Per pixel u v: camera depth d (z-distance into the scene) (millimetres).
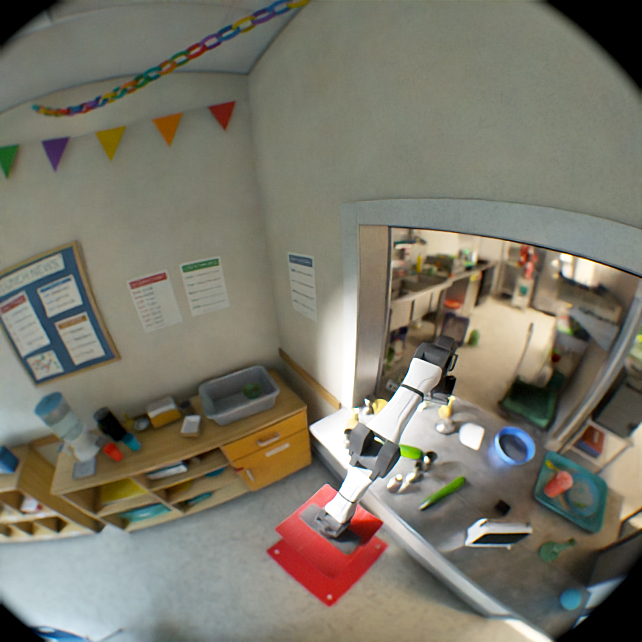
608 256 133
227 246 1077
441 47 165
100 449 805
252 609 553
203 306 1128
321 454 1505
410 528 442
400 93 299
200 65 538
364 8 179
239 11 255
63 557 486
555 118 113
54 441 807
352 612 520
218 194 947
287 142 696
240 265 1152
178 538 931
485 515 399
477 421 743
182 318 1090
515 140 190
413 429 785
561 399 1325
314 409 1320
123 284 871
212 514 1135
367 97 364
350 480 401
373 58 280
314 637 393
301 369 1253
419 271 3007
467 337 2908
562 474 346
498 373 2105
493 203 270
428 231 3024
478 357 2445
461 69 175
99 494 836
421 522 449
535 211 214
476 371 2218
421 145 337
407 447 670
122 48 260
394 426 351
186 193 869
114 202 711
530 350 2353
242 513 1160
